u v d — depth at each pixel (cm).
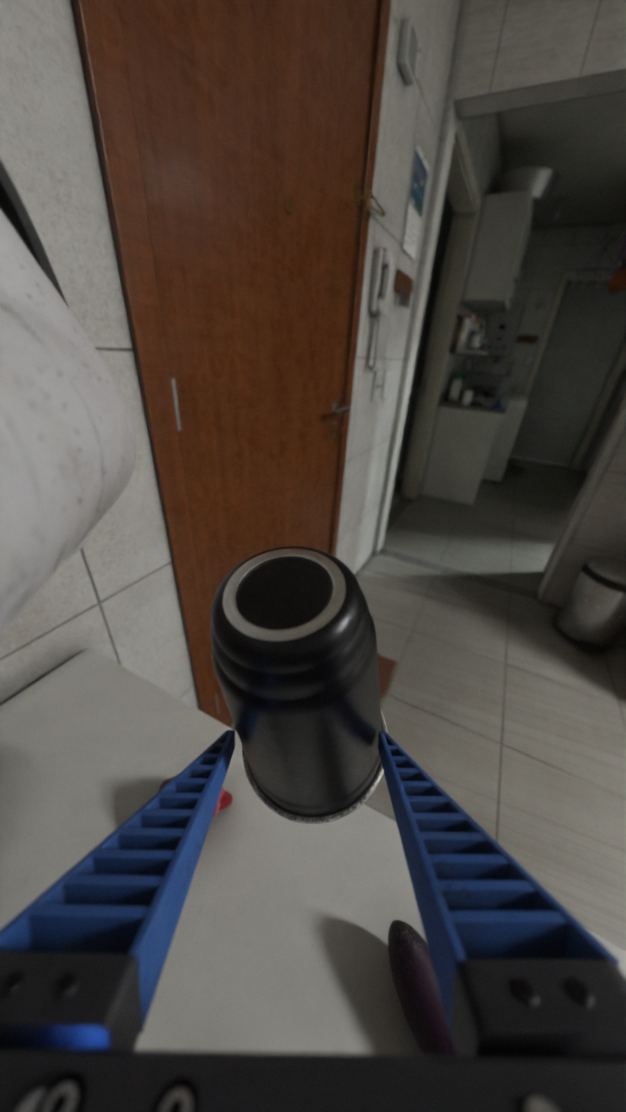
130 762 45.6
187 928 32.9
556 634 186.0
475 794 115.1
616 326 410.2
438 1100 5.8
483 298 269.8
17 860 36.4
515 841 104.2
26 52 36.9
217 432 78.7
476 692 150.6
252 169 67.0
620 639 185.3
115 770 44.7
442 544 268.5
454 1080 6.0
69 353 10.0
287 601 12.9
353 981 30.7
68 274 45.9
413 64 103.1
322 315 103.7
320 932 33.2
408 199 134.6
